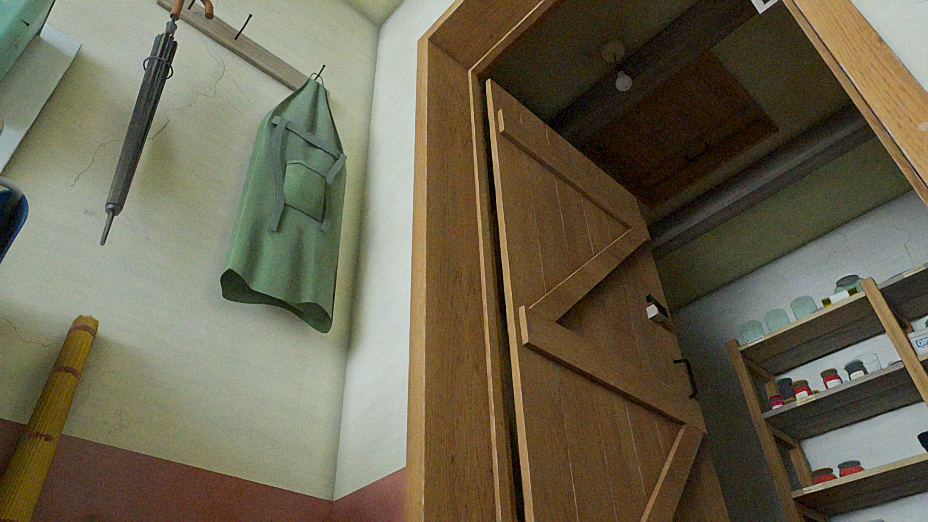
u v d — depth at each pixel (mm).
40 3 1159
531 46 2377
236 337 1271
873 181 2983
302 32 1978
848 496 2508
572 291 1643
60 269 1094
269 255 1309
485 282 1442
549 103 2580
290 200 1418
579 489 1276
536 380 1361
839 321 2766
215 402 1171
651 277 2129
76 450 975
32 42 1252
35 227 1100
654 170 3004
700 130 2842
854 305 2674
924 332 2441
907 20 753
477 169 1685
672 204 3061
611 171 2869
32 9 1137
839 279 2942
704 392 3397
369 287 1515
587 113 2469
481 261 1487
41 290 1055
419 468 1064
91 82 1332
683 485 1545
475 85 1945
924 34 730
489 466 1170
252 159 1468
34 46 1251
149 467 1036
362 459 1226
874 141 2792
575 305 1653
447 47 1925
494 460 1179
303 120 1609
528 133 1957
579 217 1956
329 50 2035
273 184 1425
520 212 1697
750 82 2532
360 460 1230
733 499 3046
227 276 1258
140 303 1165
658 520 1390
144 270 1203
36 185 1139
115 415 1039
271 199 1396
